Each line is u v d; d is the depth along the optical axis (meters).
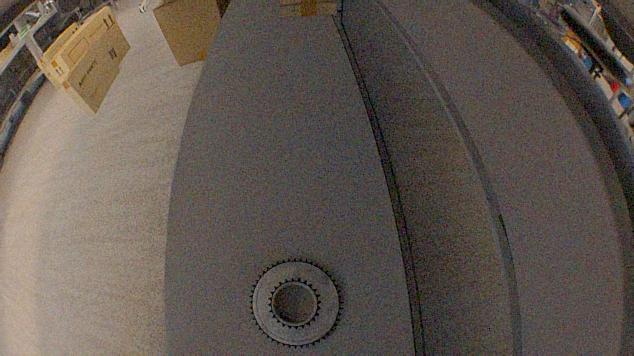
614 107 1.009
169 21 0.752
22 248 0.616
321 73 0.488
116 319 0.532
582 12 1.031
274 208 0.366
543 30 0.121
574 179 0.071
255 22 0.618
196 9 0.740
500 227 0.333
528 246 0.111
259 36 0.575
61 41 1.015
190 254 0.339
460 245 0.603
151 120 0.854
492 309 0.515
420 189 0.679
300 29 0.580
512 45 0.095
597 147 0.058
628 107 0.650
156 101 0.904
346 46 0.968
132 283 0.585
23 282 0.536
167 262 0.334
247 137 0.423
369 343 0.280
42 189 0.764
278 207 0.366
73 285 0.567
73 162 0.810
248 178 0.388
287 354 0.279
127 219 0.674
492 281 0.549
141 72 1.038
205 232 0.353
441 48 0.178
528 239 0.111
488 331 0.490
